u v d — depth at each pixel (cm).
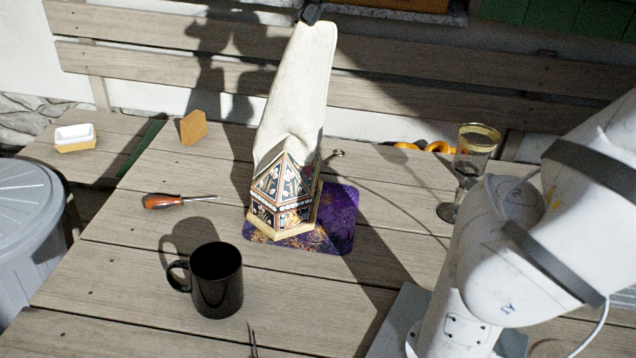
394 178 103.8
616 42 136.7
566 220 37.3
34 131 191.9
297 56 78.8
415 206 96.7
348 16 144.2
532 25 127.3
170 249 83.3
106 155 152.0
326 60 83.0
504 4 126.5
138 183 97.1
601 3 119.1
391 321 72.6
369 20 143.9
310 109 83.3
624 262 36.6
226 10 149.0
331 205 95.1
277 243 85.8
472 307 44.9
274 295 76.8
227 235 86.9
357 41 143.2
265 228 86.9
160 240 84.9
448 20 133.5
